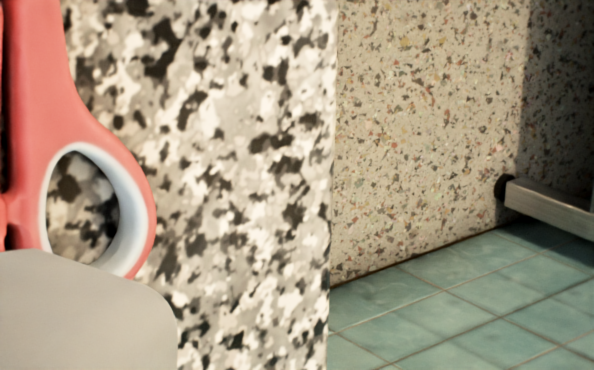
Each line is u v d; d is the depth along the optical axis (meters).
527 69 1.995
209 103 0.364
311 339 0.420
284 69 0.379
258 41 0.369
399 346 1.706
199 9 0.353
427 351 1.696
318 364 0.425
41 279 0.120
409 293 1.846
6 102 0.317
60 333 0.105
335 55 0.391
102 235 0.354
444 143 1.922
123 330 0.112
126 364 0.109
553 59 2.029
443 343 1.717
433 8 1.823
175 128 0.359
